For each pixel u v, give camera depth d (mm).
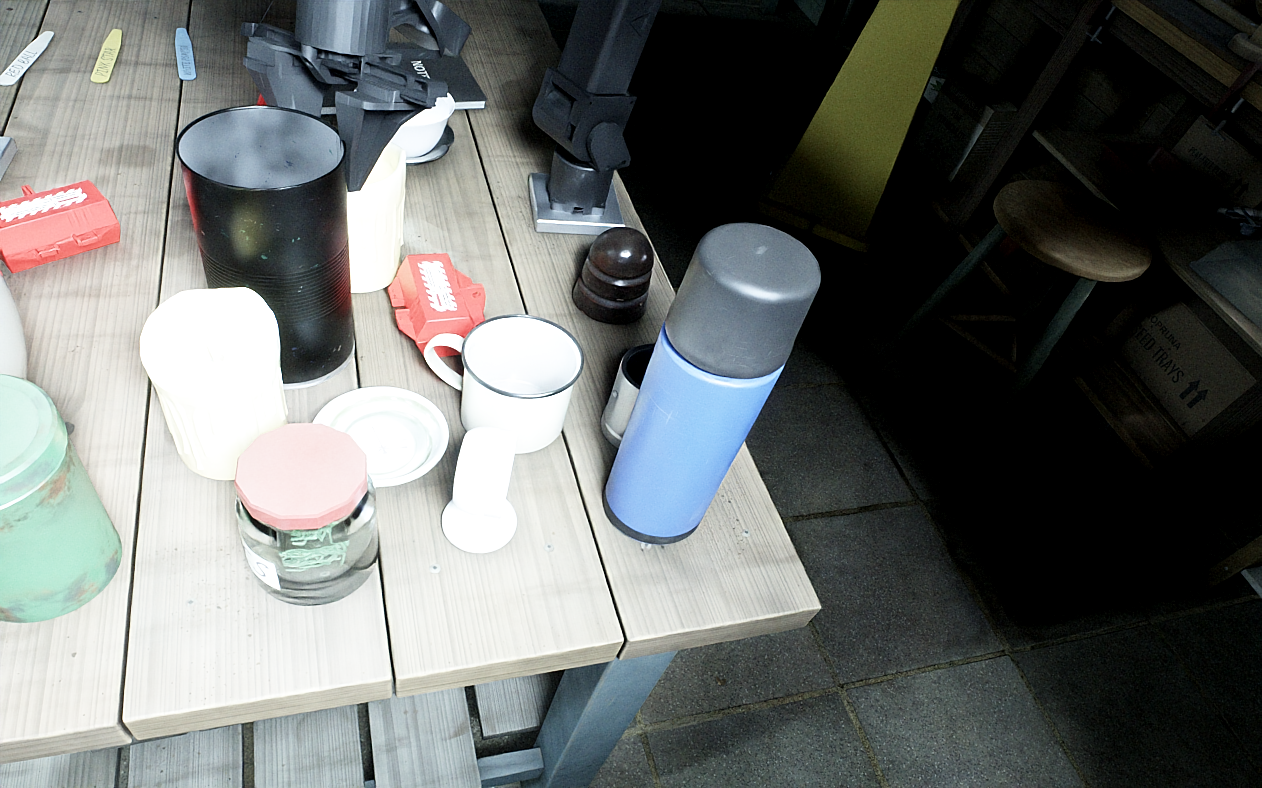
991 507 1792
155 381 516
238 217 525
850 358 2033
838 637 1506
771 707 1390
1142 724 1501
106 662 492
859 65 1894
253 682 501
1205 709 1549
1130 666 1582
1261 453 1829
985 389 2055
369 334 713
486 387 596
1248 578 1659
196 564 545
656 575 608
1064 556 1738
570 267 824
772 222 2209
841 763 1347
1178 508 1903
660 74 2852
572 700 880
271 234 538
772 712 1384
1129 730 1488
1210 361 1761
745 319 445
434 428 639
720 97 2823
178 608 523
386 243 716
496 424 627
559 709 941
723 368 472
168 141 837
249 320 558
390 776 986
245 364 542
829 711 1404
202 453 564
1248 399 1532
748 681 1413
